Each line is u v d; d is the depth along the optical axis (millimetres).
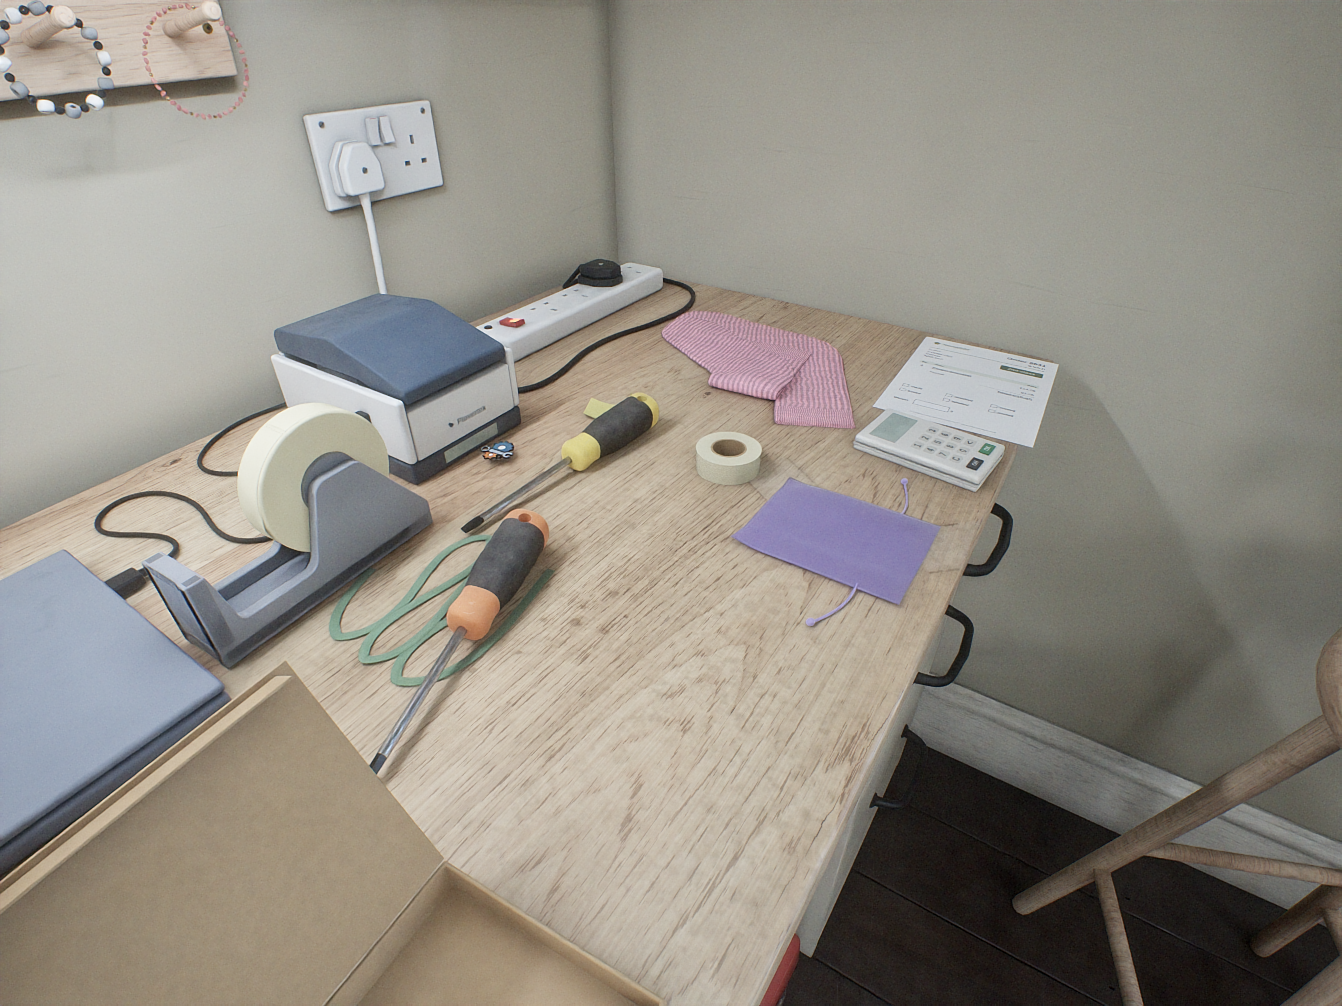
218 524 512
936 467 562
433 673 380
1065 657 1002
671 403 673
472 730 367
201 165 563
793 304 902
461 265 832
